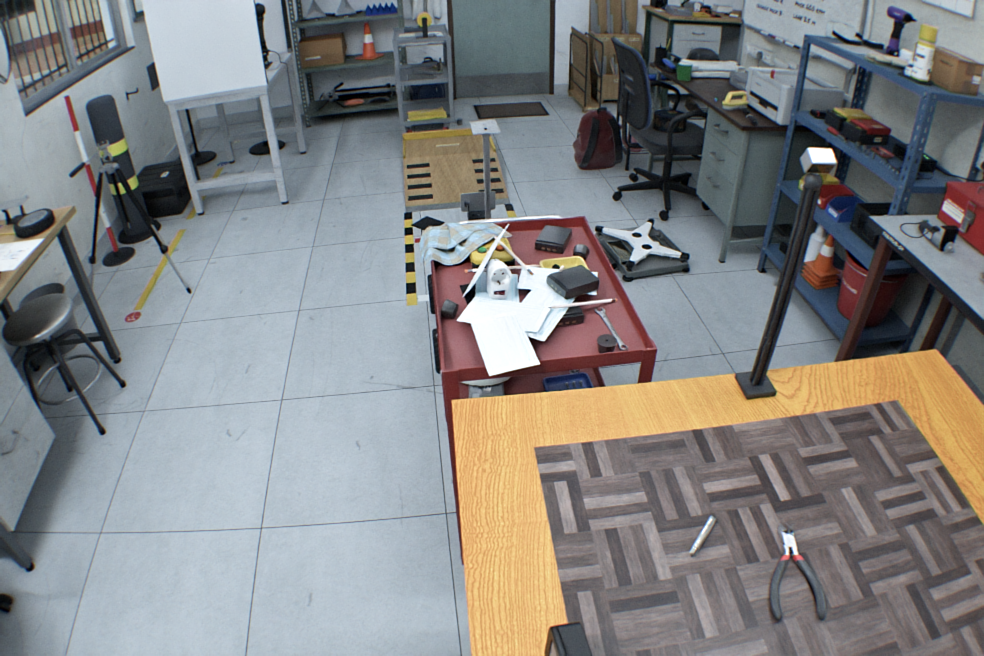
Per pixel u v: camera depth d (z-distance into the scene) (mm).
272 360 2491
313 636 1537
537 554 795
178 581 1654
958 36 1758
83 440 2113
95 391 2343
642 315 2675
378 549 1772
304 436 2147
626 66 3056
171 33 2932
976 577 684
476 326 1239
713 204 3017
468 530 829
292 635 1537
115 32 3585
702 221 3380
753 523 811
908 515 789
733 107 2728
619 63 3203
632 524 825
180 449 2090
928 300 2167
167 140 4383
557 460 926
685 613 710
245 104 5082
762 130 2553
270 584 1665
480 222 1644
